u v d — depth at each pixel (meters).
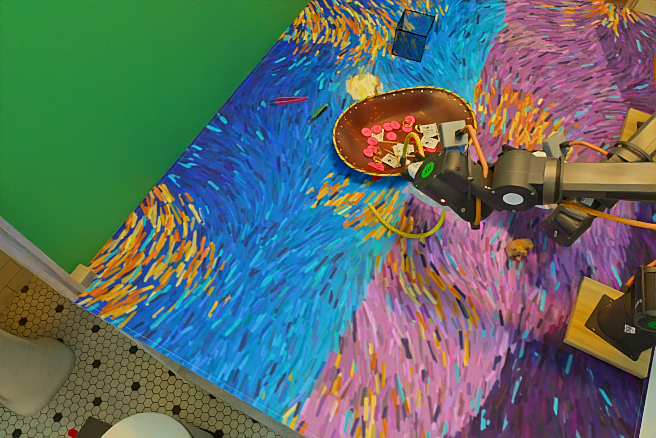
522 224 0.948
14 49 0.583
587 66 1.170
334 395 0.784
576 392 0.793
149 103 0.854
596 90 1.131
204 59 0.949
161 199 0.962
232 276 0.883
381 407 0.776
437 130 1.042
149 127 0.882
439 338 0.833
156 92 0.859
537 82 1.140
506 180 0.568
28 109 0.636
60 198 0.756
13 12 0.563
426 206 0.965
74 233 0.819
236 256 0.903
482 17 1.253
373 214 0.954
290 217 0.947
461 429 0.762
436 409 0.776
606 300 0.852
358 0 1.278
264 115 1.075
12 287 1.711
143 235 0.922
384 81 1.133
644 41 1.218
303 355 0.815
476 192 0.611
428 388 0.792
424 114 1.077
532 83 1.138
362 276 0.888
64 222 0.786
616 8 1.280
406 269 0.896
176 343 0.821
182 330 0.832
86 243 0.859
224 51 1.001
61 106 0.683
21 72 0.605
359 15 1.248
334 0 1.276
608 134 1.066
